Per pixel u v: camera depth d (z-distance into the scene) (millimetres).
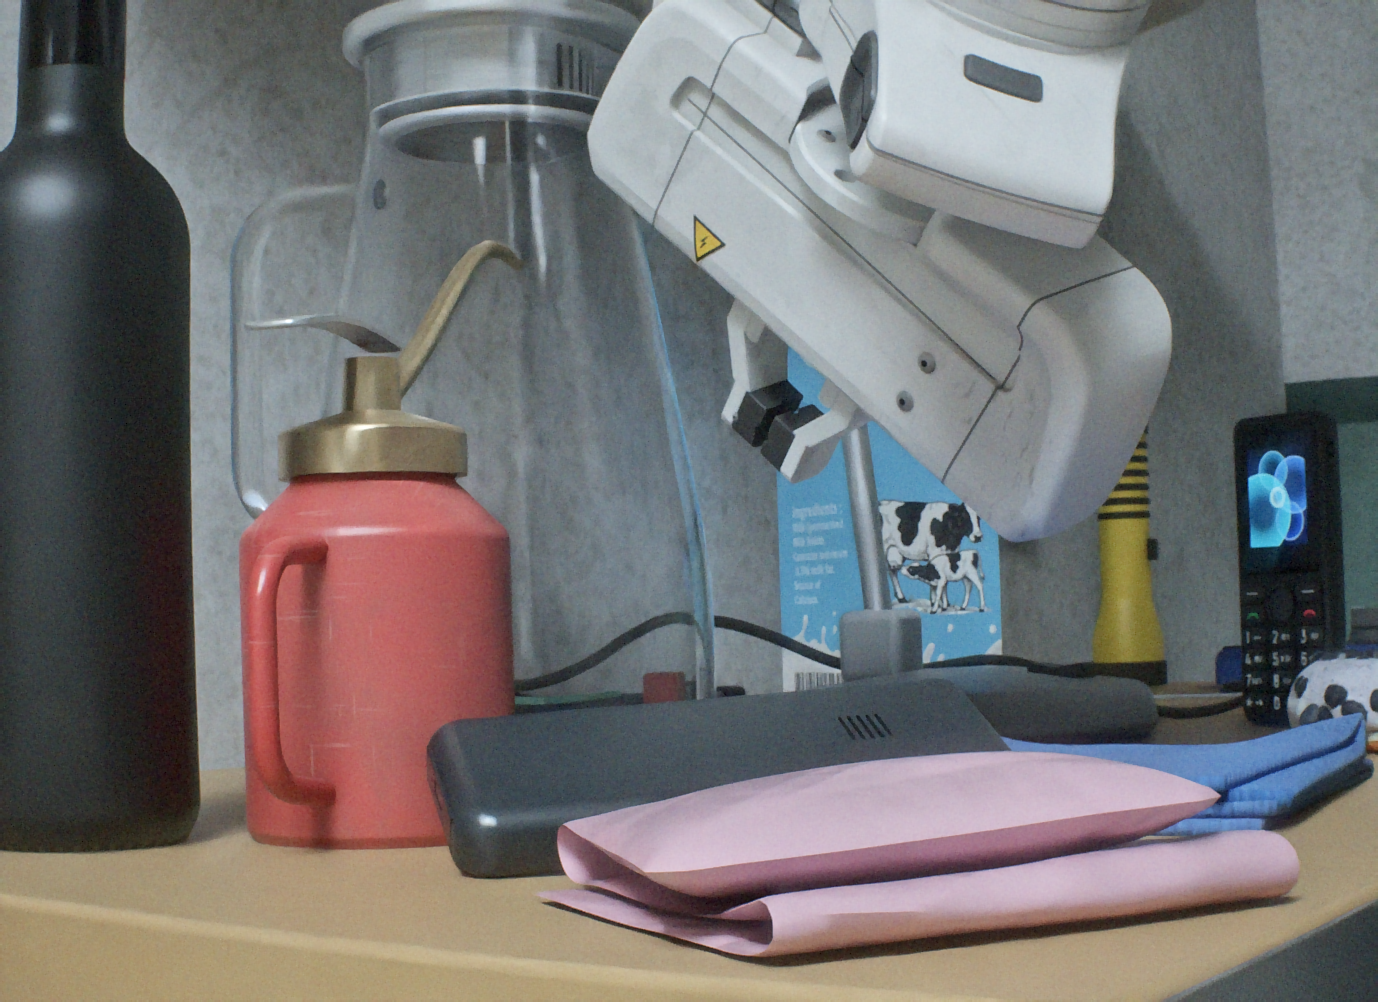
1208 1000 300
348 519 511
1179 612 1576
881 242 597
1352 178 1767
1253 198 1771
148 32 796
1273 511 851
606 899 389
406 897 415
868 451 886
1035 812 346
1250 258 1753
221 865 473
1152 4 874
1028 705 782
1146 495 1345
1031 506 580
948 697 499
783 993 306
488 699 522
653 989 320
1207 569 1627
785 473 659
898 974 310
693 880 332
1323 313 1782
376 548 508
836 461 1024
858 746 474
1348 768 550
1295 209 1799
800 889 348
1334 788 555
